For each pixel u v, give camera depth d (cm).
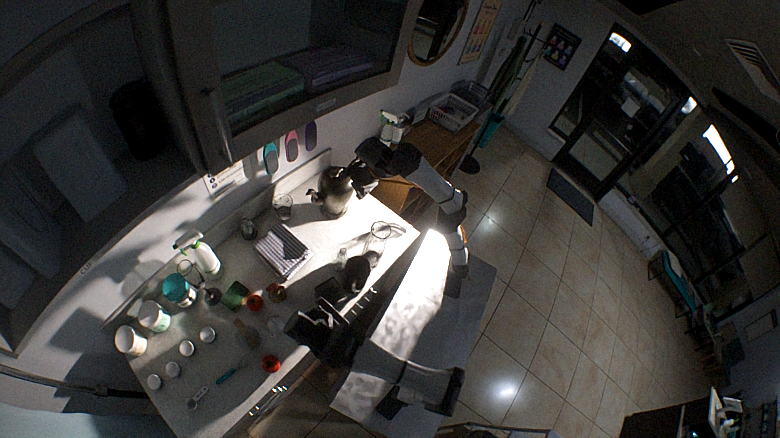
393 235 108.8
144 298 70.1
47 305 21.5
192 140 36.4
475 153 303.8
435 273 109.1
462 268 97.1
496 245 234.1
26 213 17.8
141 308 65.3
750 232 111.4
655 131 203.6
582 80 241.0
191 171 41.5
